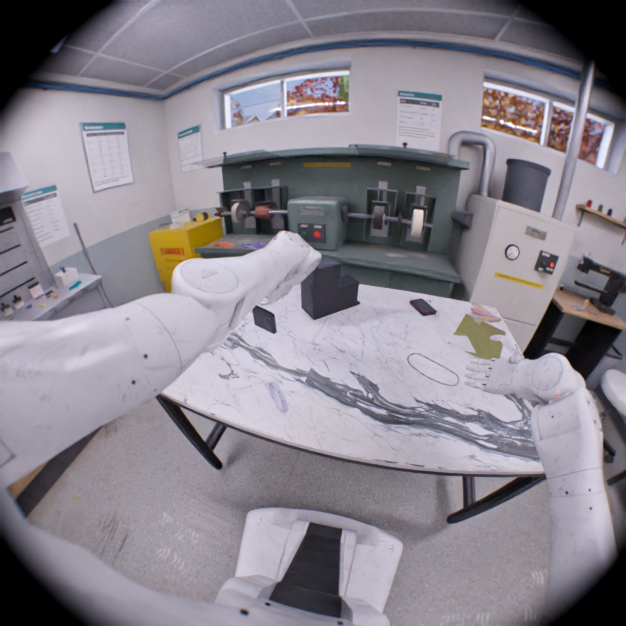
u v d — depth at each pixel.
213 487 0.983
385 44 0.822
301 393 0.626
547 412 0.235
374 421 0.549
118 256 1.577
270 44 0.945
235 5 0.533
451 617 0.431
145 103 1.223
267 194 1.506
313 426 0.541
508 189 0.944
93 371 0.113
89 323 0.124
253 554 0.508
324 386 0.646
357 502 0.950
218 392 0.619
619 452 0.763
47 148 0.708
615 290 0.891
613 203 0.795
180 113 1.437
